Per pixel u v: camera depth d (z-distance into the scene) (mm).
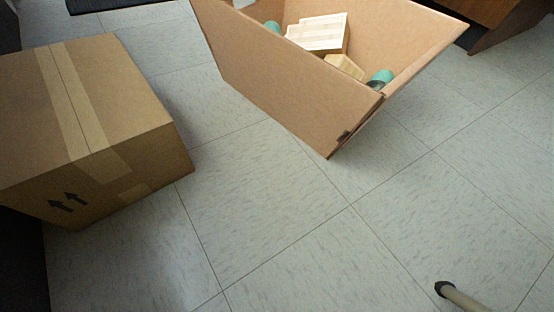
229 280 363
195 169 471
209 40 517
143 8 828
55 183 289
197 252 382
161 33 746
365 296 366
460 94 697
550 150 592
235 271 371
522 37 964
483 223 457
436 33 444
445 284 368
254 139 529
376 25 506
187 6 865
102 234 385
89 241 377
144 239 386
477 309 276
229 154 499
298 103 426
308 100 394
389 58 519
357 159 522
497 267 410
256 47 396
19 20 718
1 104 322
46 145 291
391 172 509
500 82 754
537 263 421
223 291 353
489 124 630
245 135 533
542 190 517
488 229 451
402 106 641
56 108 328
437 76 742
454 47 863
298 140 538
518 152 578
